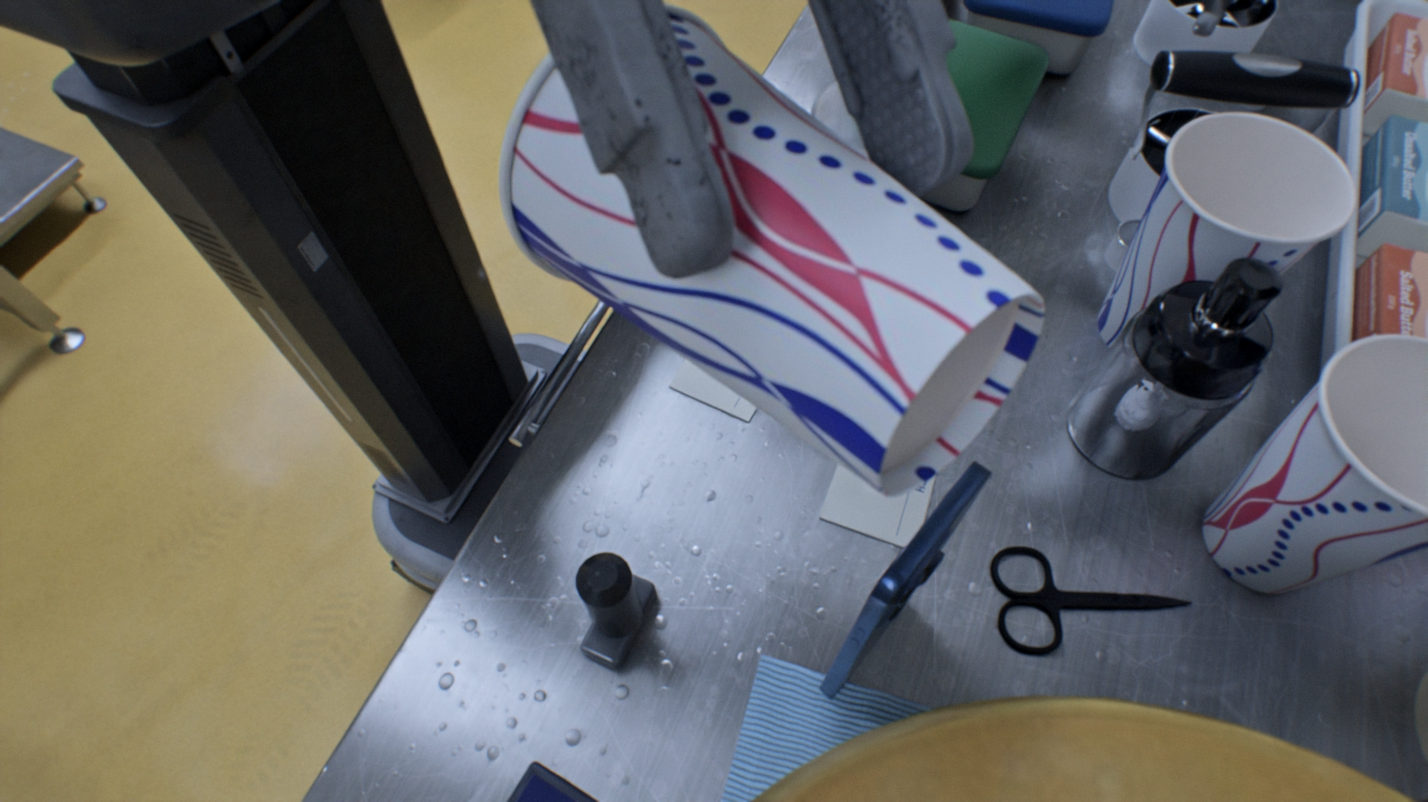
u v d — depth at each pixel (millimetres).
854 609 427
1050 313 527
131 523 1368
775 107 205
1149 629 422
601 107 172
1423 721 394
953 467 470
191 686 1232
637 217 184
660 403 492
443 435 1027
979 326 192
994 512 456
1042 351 512
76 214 1728
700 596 431
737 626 423
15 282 1414
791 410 189
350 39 670
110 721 1206
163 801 1151
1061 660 414
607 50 161
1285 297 534
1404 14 617
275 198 656
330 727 1203
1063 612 427
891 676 410
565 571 438
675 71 166
